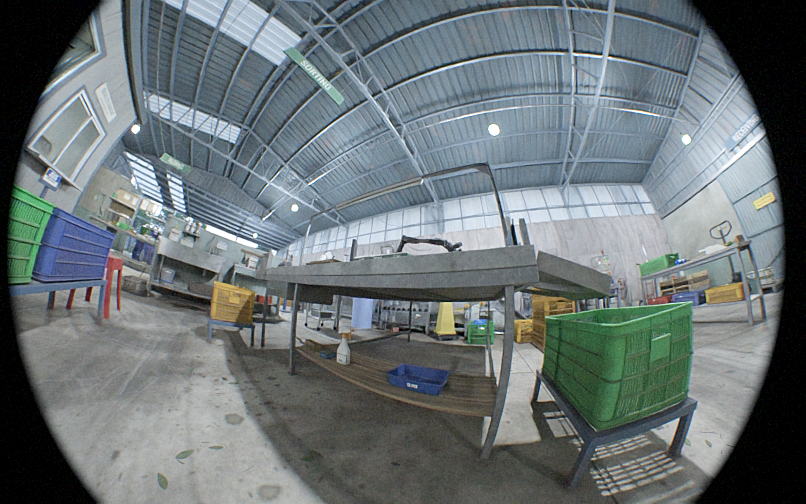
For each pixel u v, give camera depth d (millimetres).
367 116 3411
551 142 2655
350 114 3367
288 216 8212
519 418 408
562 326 436
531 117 2373
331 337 2120
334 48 1719
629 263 1760
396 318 3489
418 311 3307
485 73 1901
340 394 722
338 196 6417
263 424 302
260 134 3673
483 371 1087
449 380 653
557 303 1260
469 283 496
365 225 7275
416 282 588
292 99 2806
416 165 3811
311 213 7723
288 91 2556
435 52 1755
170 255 951
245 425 249
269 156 4582
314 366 1038
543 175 3624
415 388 554
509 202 4476
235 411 286
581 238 2830
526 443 246
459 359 1481
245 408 334
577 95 1223
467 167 1323
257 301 2393
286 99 2777
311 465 206
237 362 658
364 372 727
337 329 2627
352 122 3587
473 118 2979
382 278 664
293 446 261
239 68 1287
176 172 2798
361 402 674
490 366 808
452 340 2480
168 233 1071
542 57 1019
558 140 2502
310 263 954
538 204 3931
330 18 972
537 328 1509
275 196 6730
